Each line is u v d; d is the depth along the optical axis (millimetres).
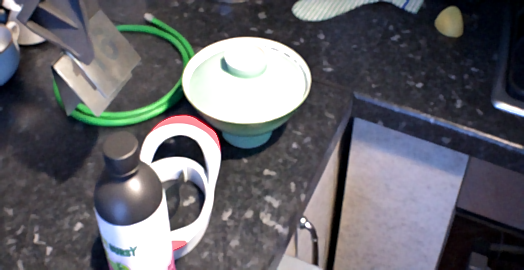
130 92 769
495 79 802
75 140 699
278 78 654
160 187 400
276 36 874
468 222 835
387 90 783
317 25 900
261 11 927
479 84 800
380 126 815
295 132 717
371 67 821
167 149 691
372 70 816
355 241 970
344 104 761
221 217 617
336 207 1014
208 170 617
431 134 759
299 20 909
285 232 611
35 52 838
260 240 596
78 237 591
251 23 900
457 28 886
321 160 691
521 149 709
